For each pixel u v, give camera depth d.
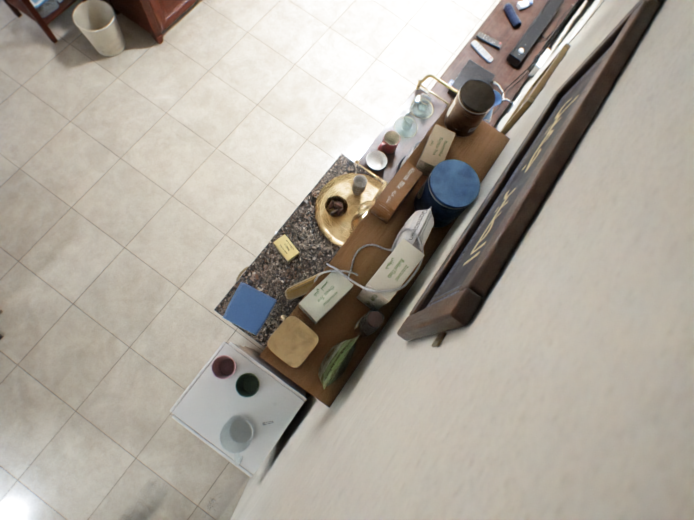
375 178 1.986
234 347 1.554
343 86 3.109
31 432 2.327
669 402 0.151
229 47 3.082
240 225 2.759
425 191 1.098
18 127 2.753
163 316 2.563
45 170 2.702
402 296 1.145
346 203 1.896
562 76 1.128
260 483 1.425
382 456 0.415
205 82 2.989
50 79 2.862
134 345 2.503
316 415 1.221
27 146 2.728
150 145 2.825
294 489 0.747
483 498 0.217
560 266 0.322
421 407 0.405
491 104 1.165
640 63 0.488
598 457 0.165
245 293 1.777
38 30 2.944
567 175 0.466
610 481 0.152
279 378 1.548
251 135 2.927
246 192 2.820
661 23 0.518
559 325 0.263
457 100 1.185
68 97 2.844
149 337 2.524
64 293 2.530
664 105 0.338
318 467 0.678
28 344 2.437
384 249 1.165
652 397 0.160
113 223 2.668
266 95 3.018
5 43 2.891
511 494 0.199
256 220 2.780
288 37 3.161
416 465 0.324
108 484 2.308
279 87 3.046
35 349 2.435
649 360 0.174
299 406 1.529
